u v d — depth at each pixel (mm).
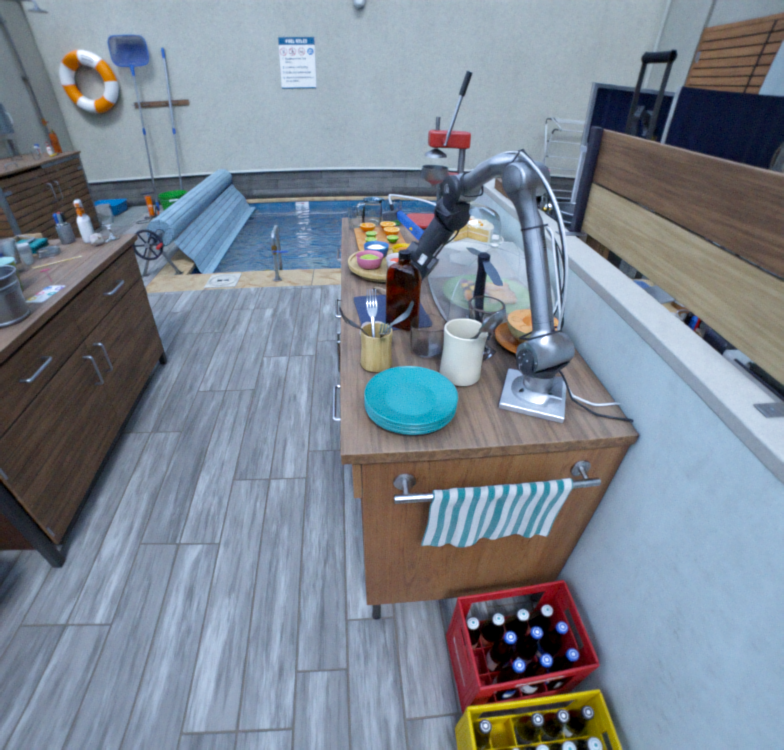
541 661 970
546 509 906
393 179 5362
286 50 4331
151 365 2134
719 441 645
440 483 897
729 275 750
